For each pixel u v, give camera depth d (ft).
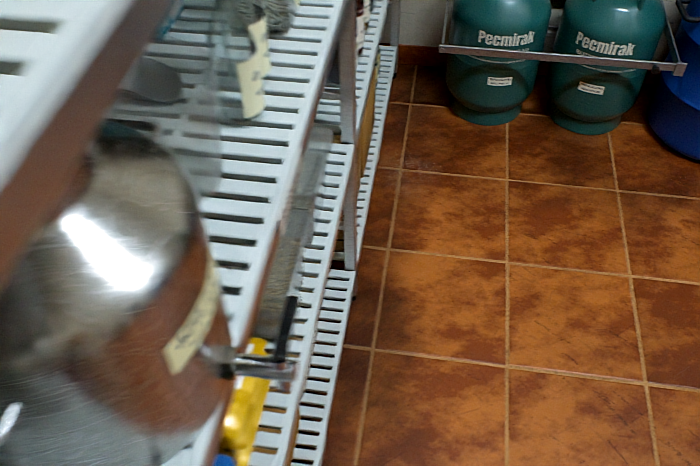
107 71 1.081
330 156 4.413
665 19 6.474
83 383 1.382
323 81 3.088
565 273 6.054
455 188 6.785
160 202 1.491
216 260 2.255
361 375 5.405
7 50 0.936
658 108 7.017
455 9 6.705
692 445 4.974
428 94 7.803
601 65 6.371
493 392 5.288
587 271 6.069
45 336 1.291
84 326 1.315
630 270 6.069
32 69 0.909
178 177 1.584
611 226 6.417
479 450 4.977
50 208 1.293
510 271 6.079
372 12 5.585
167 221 1.472
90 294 1.330
